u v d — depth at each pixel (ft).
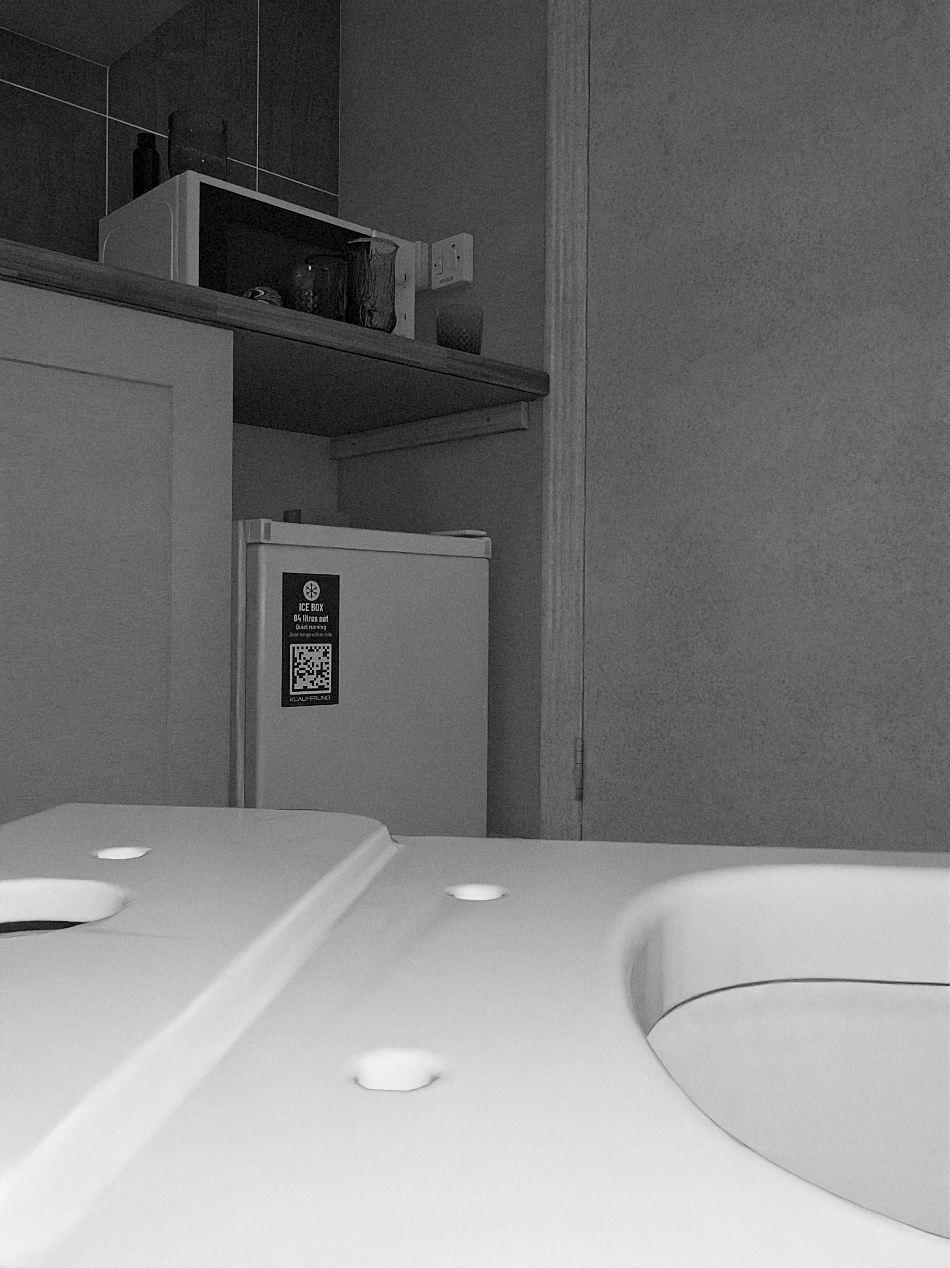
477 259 6.401
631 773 5.584
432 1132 0.668
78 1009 0.781
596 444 5.755
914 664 4.530
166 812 1.583
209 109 6.667
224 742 4.616
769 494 5.018
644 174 5.534
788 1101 1.406
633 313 5.582
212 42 6.676
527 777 6.102
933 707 4.473
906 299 4.558
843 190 4.761
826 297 4.817
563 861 1.433
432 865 1.402
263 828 1.468
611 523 5.682
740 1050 1.414
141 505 4.368
